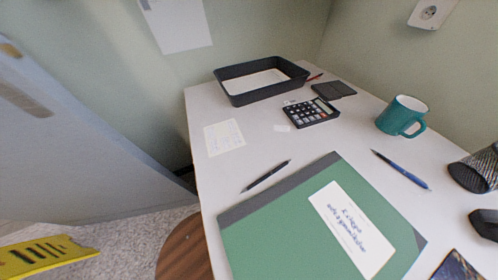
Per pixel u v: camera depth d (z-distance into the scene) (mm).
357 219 204
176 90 598
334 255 176
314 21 641
